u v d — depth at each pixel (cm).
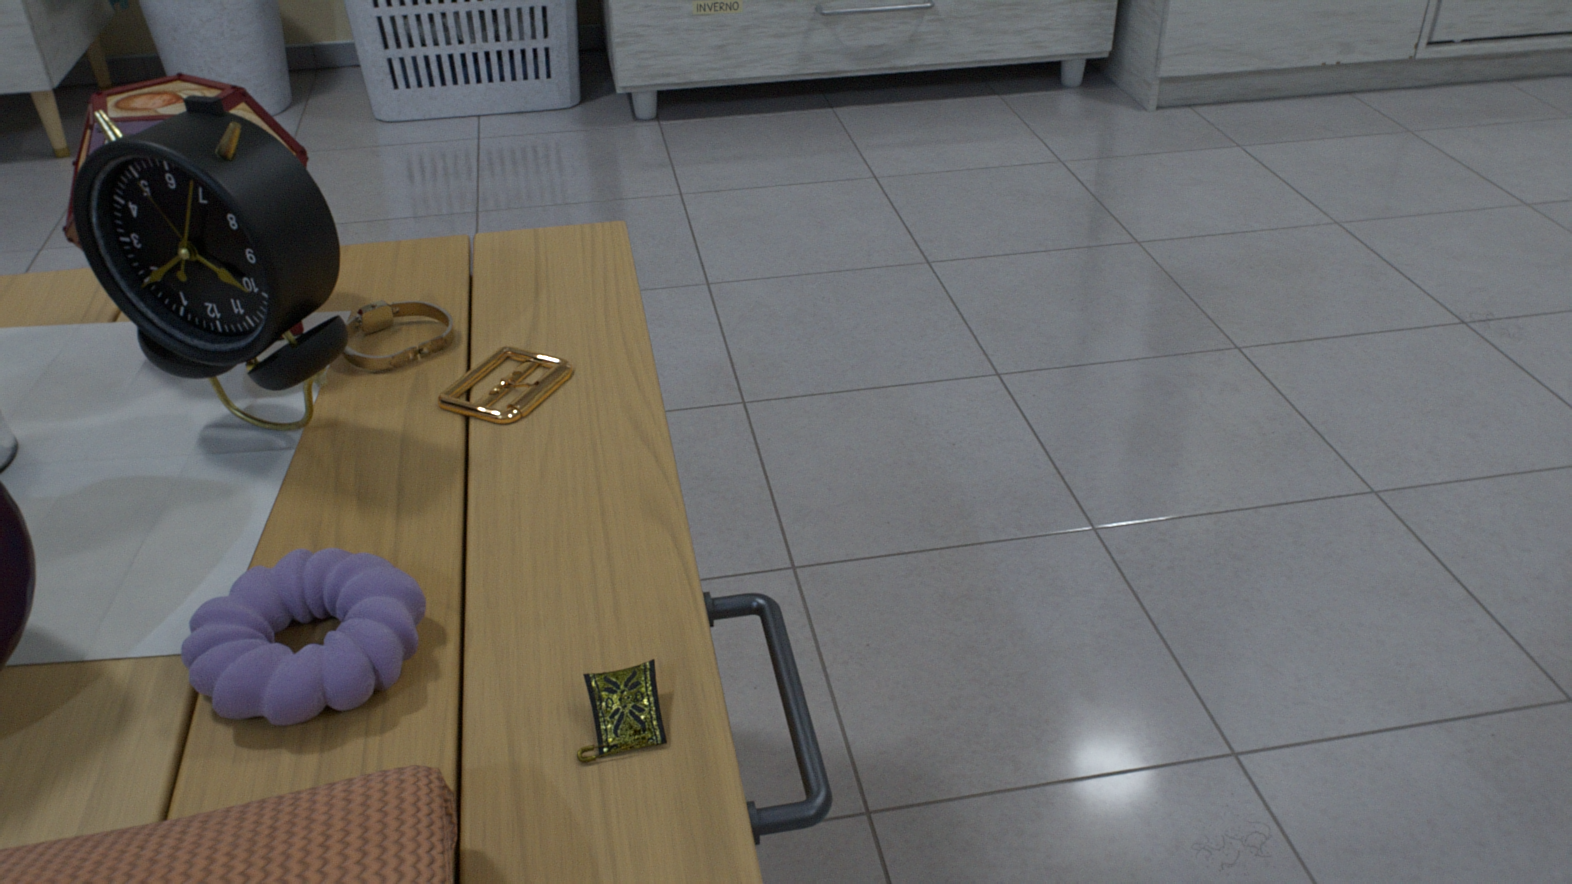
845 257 188.4
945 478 143.2
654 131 230.3
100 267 62.5
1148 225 196.1
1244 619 123.9
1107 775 108.5
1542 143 221.2
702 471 144.8
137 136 57.8
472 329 77.1
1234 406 154.6
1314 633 122.2
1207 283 180.5
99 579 58.3
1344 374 160.3
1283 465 144.6
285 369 62.0
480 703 51.9
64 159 222.4
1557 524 135.4
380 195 208.4
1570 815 104.4
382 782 42.5
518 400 69.1
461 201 206.1
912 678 117.9
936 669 118.8
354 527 61.4
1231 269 183.9
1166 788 107.1
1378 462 144.9
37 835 46.7
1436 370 160.8
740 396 157.8
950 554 132.4
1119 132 227.4
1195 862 101.1
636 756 49.5
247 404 70.2
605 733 49.7
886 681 117.6
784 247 191.3
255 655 50.0
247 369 66.0
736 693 116.6
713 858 45.6
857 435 150.4
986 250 189.7
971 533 135.2
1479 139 223.0
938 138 226.0
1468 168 212.9
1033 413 153.8
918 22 230.3
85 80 252.9
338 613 53.8
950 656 120.2
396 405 70.2
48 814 47.5
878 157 219.2
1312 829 103.6
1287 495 140.0
